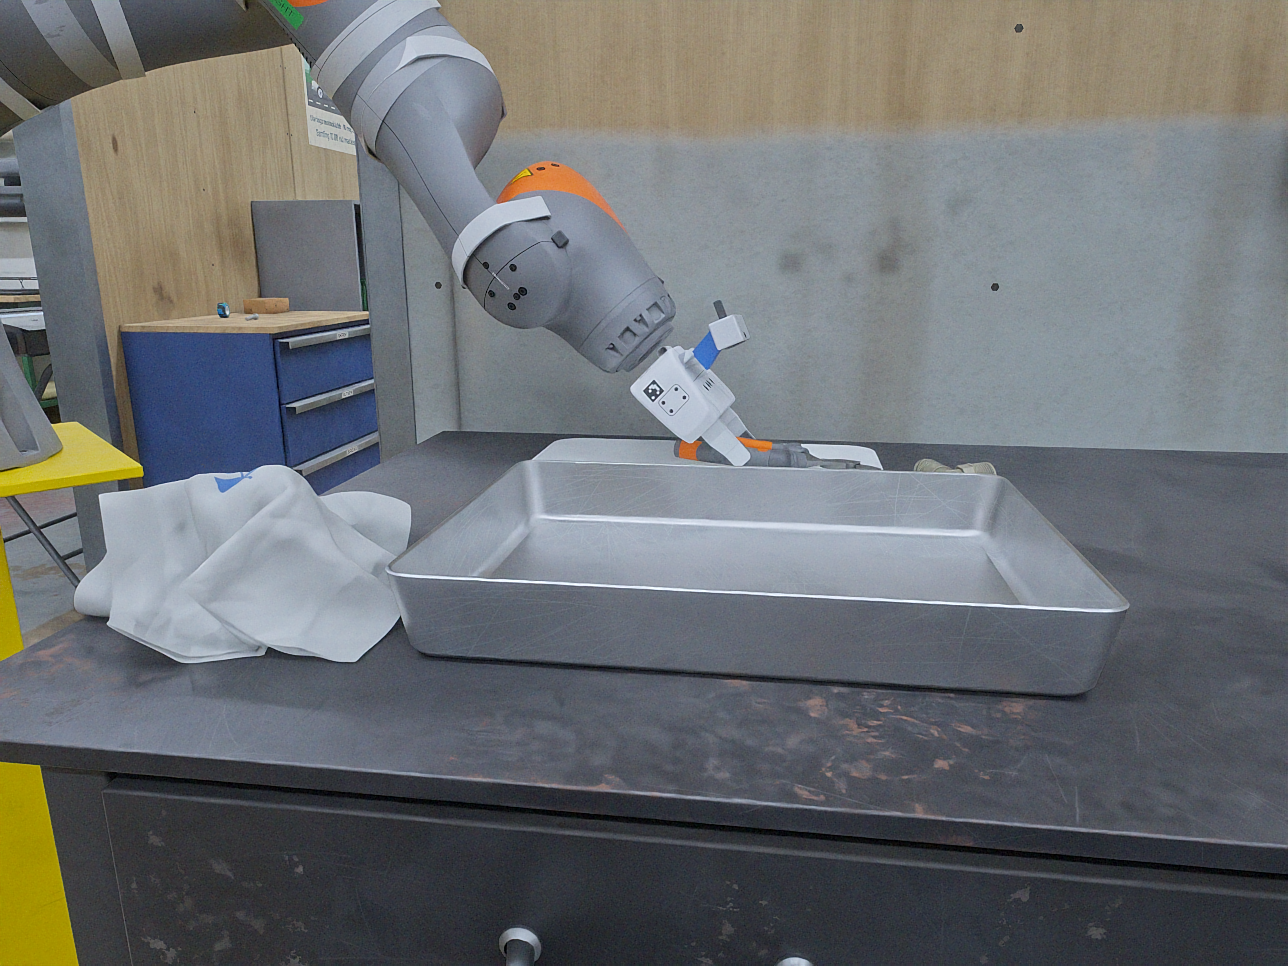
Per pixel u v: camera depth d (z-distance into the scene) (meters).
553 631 0.444
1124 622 0.509
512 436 1.031
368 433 3.266
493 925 0.419
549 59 0.950
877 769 0.364
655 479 0.678
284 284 3.380
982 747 0.381
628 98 0.948
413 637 0.460
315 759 0.372
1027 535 0.557
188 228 2.983
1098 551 0.630
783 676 0.437
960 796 0.346
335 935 0.434
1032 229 0.923
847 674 0.430
